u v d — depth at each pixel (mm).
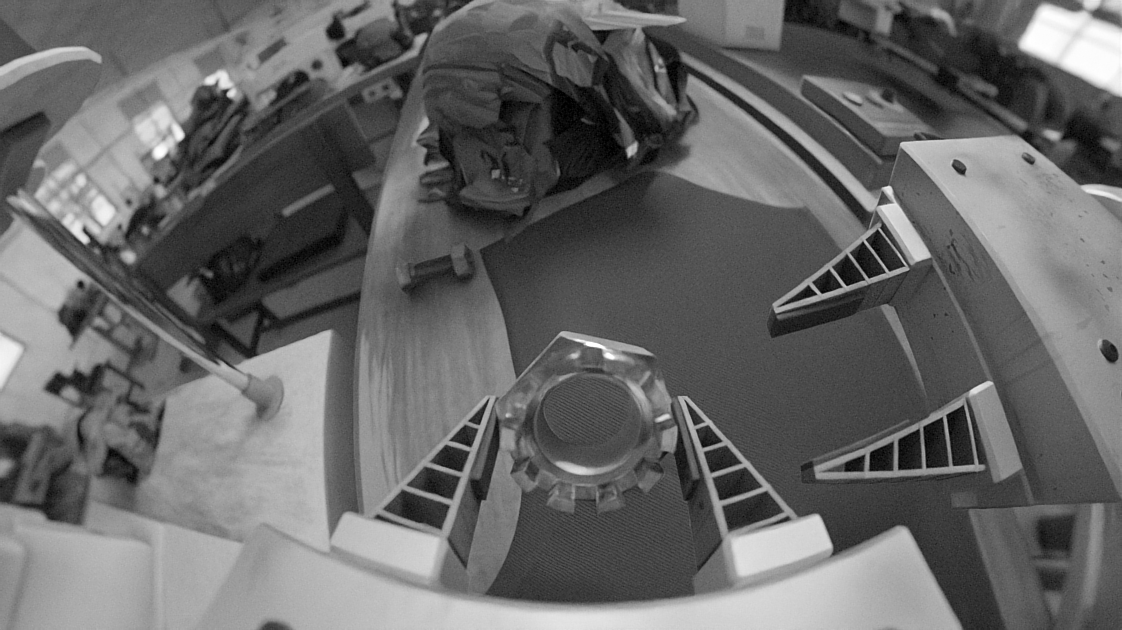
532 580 140
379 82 868
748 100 363
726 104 359
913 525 92
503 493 171
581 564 142
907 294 68
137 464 187
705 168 288
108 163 2742
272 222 1377
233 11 4643
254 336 1127
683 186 277
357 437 202
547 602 132
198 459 201
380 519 63
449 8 940
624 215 267
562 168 274
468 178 274
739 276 219
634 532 147
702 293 217
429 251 284
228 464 197
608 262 244
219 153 817
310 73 884
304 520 168
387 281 274
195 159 767
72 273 2056
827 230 227
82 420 165
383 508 64
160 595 103
